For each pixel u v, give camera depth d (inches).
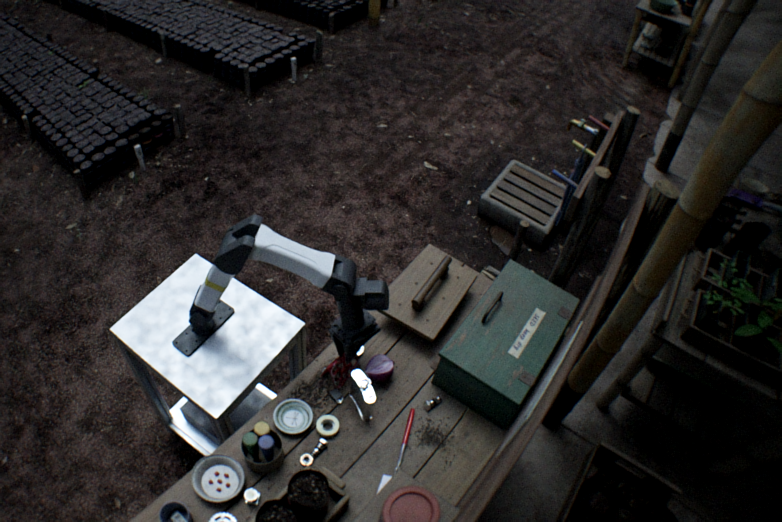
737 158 37.26
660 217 36.37
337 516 41.00
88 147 123.02
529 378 44.02
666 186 35.77
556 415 71.41
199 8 183.77
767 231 62.93
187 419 71.84
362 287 46.53
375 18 182.14
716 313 54.78
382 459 45.10
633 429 71.71
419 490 30.08
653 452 68.49
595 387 78.60
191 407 70.80
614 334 56.60
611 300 43.97
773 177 118.50
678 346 57.16
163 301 59.89
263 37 162.09
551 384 26.44
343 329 49.21
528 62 164.81
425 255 60.33
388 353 54.00
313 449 46.20
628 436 70.94
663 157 118.99
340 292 45.34
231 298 60.15
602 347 58.99
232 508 41.71
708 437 62.48
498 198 108.97
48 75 154.14
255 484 43.96
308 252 45.37
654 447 69.01
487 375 44.84
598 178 46.82
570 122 93.41
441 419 47.80
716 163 38.77
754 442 58.40
